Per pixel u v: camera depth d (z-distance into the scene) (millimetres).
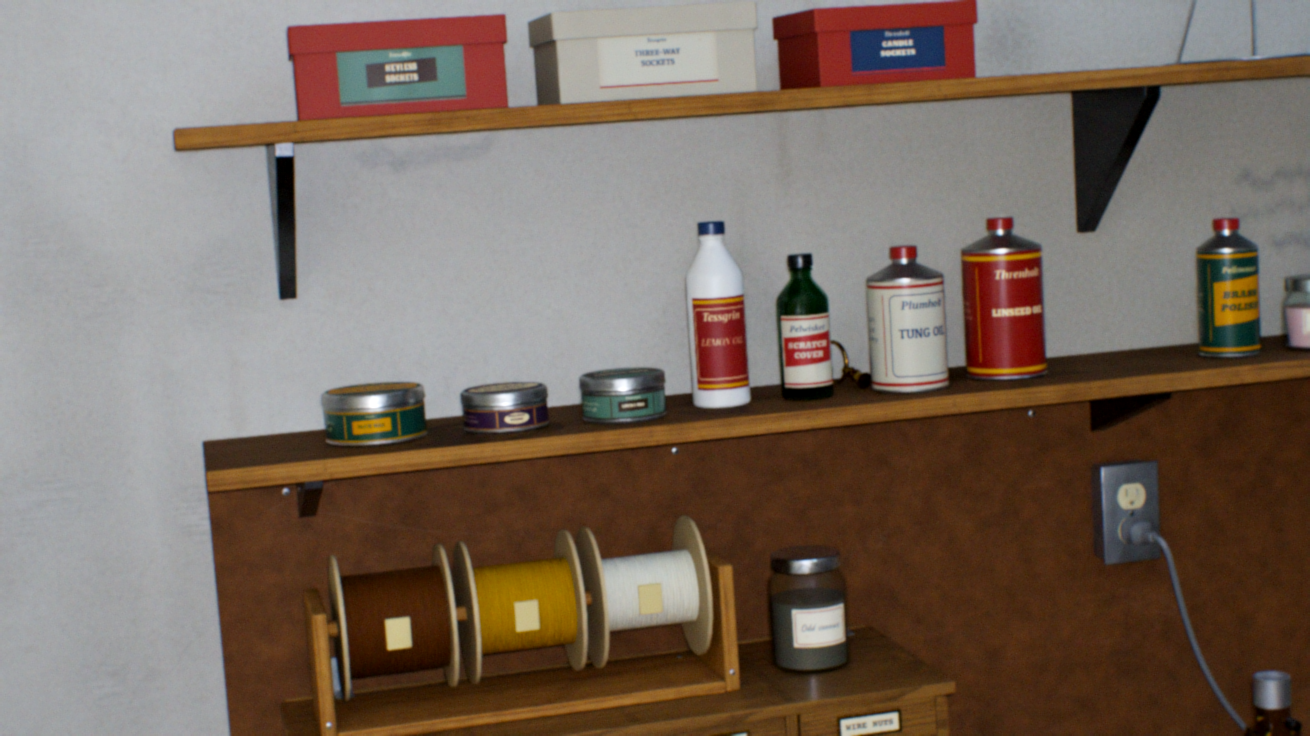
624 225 2149
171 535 2069
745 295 2189
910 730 1995
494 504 2126
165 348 2048
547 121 1906
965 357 2258
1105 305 2293
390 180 2085
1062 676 2306
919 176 2223
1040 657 2297
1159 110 2284
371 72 1893
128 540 2059
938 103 2219
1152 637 2329
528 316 2134
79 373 2030
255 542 2070
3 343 2010
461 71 1908
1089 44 2255
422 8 2074
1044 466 2274
